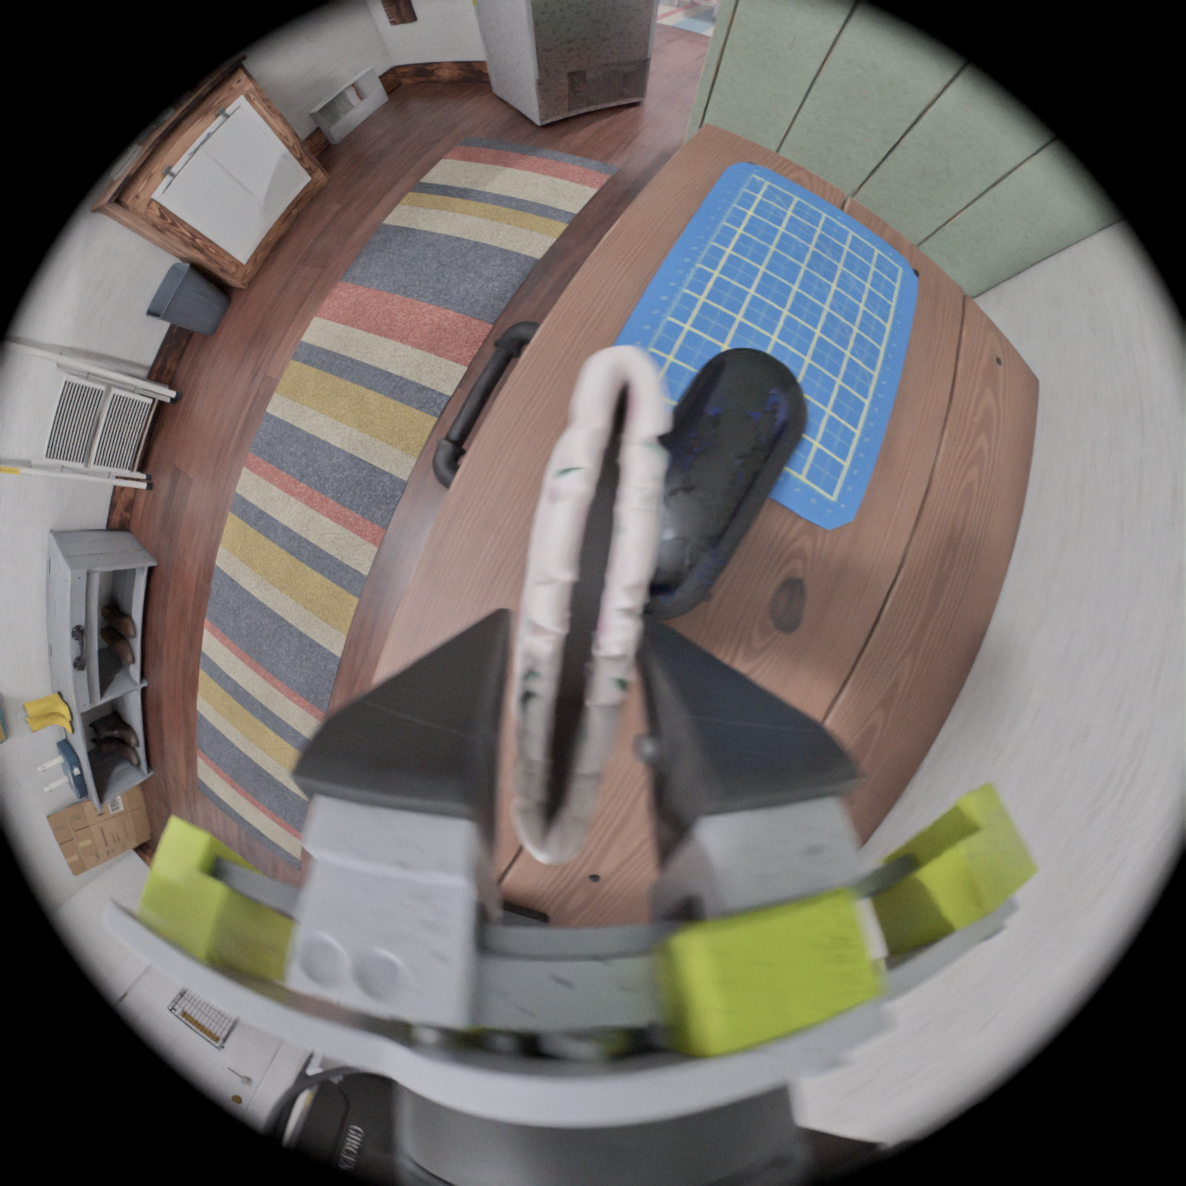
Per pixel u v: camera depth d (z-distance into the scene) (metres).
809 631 0.231
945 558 0.227
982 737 0.202
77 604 0.605
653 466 0.073
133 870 0.948
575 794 0.085
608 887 0.251
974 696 0.226
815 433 0.214
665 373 0.209
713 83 0.221
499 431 0.214
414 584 0.223
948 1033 0.072
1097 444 0.142
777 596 0.228
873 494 0.222
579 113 0.822
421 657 0.072
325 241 0.891
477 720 0.057
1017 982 0.061
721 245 0.198
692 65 0.774
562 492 0.078
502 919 0.243
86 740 0.809
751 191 0.191
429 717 0.056
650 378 0.071
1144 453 0.092
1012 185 0.119
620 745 0.237
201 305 0.763
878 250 0.196
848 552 0.226
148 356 0.741
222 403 0.951
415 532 1.025
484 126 0.840
